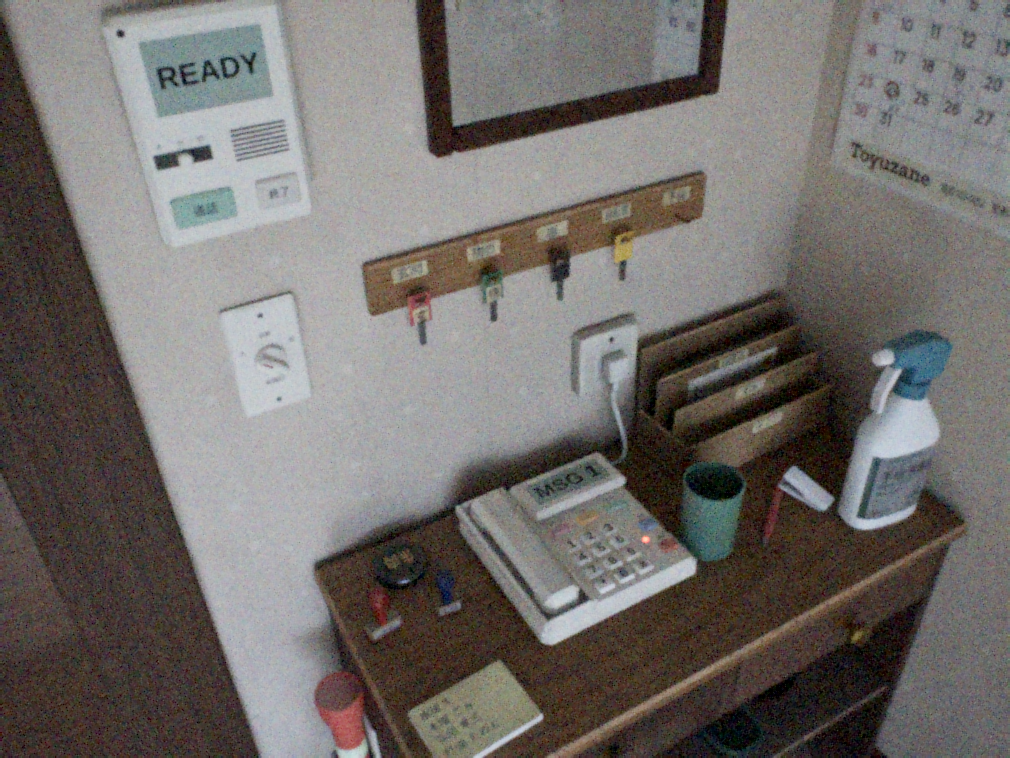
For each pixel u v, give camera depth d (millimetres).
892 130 953
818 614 927
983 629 1063
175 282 756
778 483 1067
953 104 880
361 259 837
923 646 1162
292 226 785
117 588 860
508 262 911
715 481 987
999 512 989
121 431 779
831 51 997
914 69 906
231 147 694
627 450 1142
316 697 966
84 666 1550
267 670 1053
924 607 1108
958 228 924
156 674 941
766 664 953
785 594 938
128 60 627
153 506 834
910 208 969
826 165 1055
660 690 846
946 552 1053
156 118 655
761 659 940
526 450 1088
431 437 997
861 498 983
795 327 1144
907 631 1136
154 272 743
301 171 733
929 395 1026
